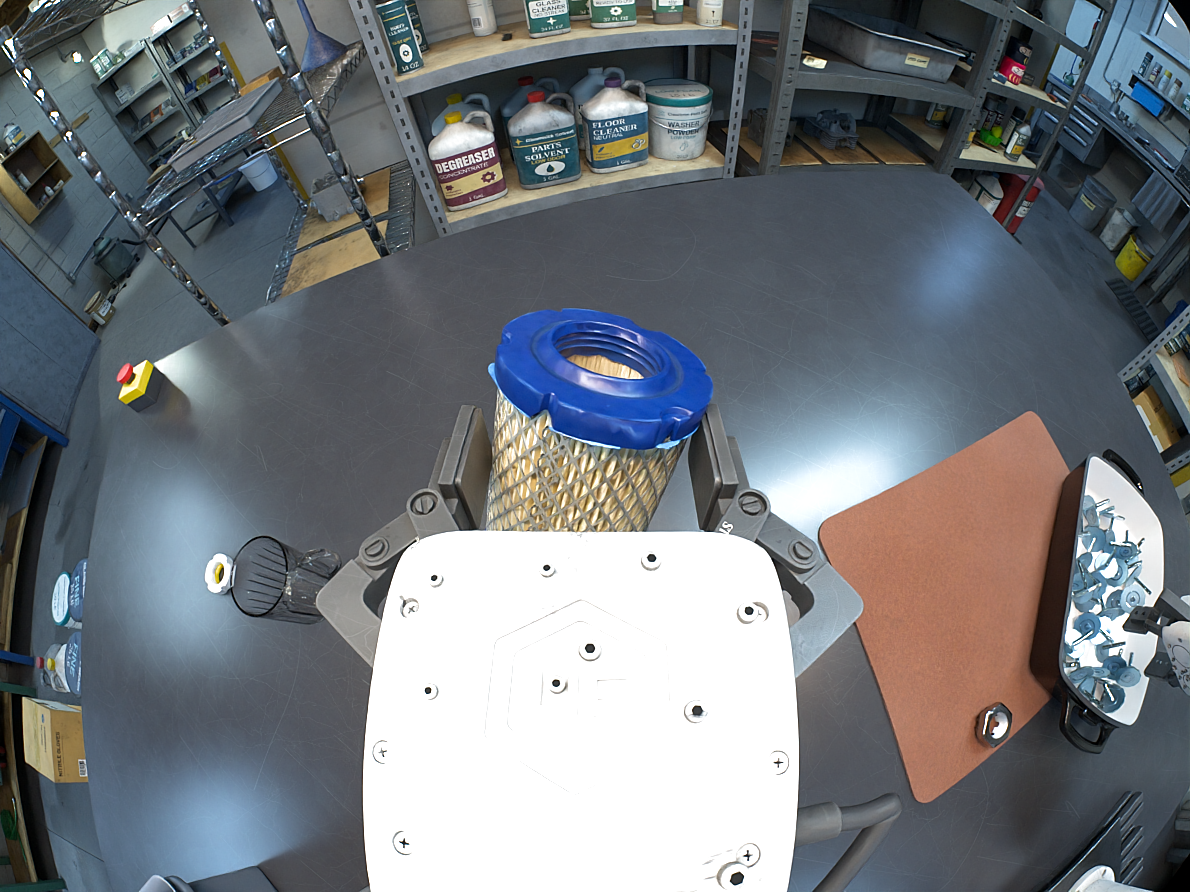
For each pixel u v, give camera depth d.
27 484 1.403
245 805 0.303
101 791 0.279
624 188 1.139
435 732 0.076
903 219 0.603
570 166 1.083
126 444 0.562
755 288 0.544
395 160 1.230
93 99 1.899
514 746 0.074
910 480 0.400
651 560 0.100
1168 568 0.263
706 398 0.151
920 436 0.425
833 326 0.505
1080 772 0.202
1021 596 0.319
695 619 0.092
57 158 1.584
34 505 1.555
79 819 0.703
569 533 0.111
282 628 0.400
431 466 0.472
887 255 0.561
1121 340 1.282
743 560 0.102
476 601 0.097
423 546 0.108
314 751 0.337
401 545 0.130
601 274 0.579
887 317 0.505
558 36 0.761
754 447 0.443
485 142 0.965
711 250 0.584
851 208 0.619
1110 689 0.222
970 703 0.285
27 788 0.690
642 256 0.589
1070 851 0.154
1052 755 0.228
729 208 0.630
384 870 0.056
